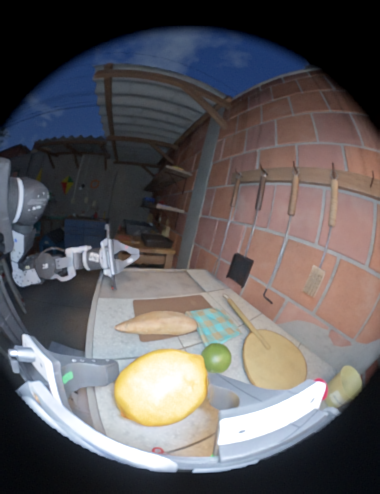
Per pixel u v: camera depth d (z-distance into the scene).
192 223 0.924
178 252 1.116
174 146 1.397
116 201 2.261
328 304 0.190
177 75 0.284
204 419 0.069
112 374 0.057
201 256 0.801
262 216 0.446
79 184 1.732
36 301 0.657
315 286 0.215
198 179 0.890
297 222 0.314
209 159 0.771
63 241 1.694
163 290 0.456
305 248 0.290
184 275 0.622
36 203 0.122
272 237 0.405
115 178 2.079
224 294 0.495
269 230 0.421
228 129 0.583
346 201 0.148
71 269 0.221
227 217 0.620
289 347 0.211
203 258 0.781
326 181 0.186
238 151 0.537
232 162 0.583
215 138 0.706
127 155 1.838
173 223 1.277
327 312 0.185
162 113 0.779
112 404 0.063
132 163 2.059
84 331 0.769
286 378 0.121
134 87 0.349
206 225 0.777
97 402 0.054
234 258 0.494
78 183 1.712
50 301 0.811
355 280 0.123
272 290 0.388
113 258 0.271
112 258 0.270
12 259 0.097
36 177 1.031
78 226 1.696
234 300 0.461
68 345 0.537
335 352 0.101
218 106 0.567
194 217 0.905
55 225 1.693
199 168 0.887
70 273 0.219
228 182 0.617
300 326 0.252
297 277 0.306
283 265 0.358
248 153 0.479
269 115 0.309
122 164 2.031
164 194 1.695
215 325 0.306
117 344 0.187
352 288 0.127
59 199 1.474
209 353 0.176
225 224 0.630
